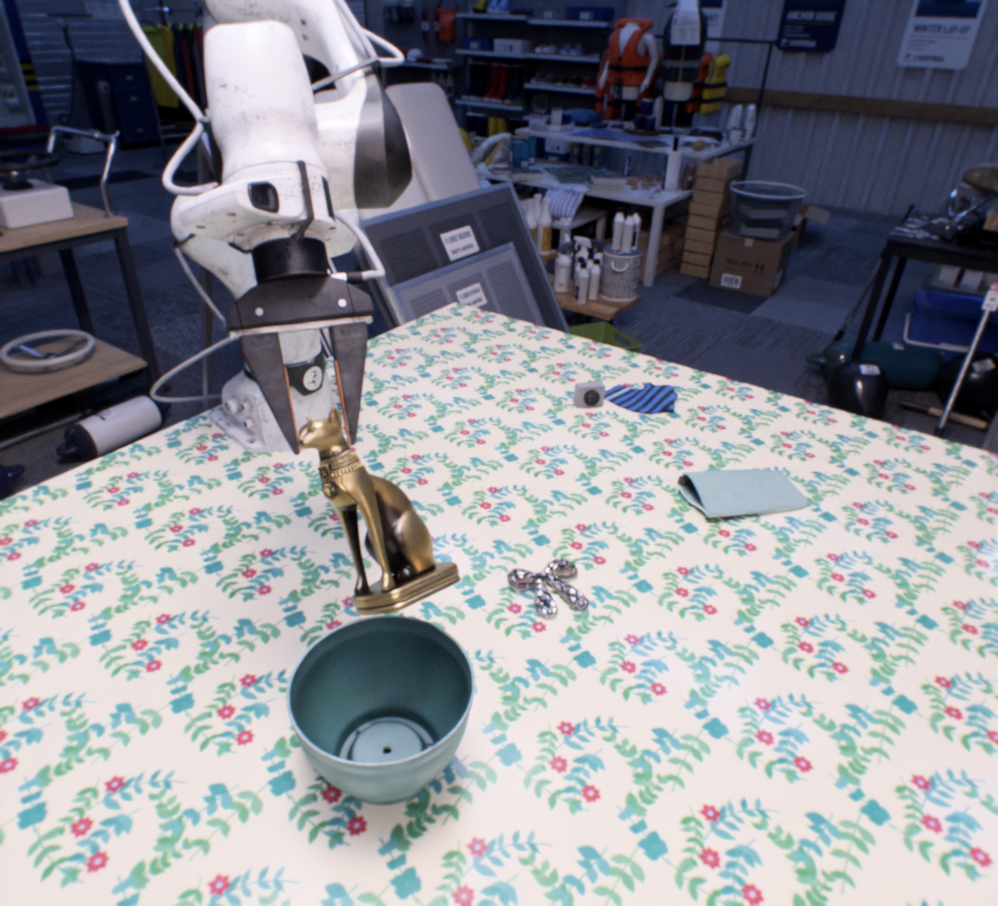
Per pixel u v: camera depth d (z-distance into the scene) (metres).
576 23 6.883
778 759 0.694
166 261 4.937
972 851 0.622
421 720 0.708
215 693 0.746
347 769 0.567
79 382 2.881
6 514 0.994
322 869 0.597
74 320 4.005
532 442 1.190
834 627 0.846
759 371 3.648
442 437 1.197
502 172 5.058
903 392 3.484
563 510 1.031
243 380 1.145
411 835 0.623
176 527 0.978
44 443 2.904
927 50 5.701
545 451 1.167
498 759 0.688
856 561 0.949
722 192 4.595
